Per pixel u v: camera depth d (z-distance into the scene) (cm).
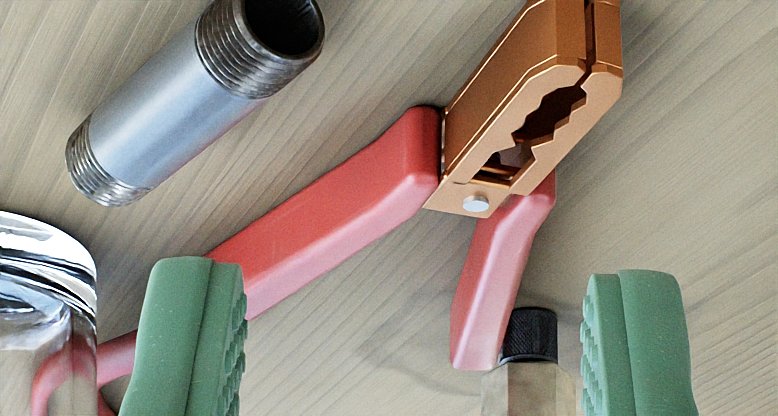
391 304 48.6
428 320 49.5
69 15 35.5
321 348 51.7
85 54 36.9
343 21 35.5
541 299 48.0
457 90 37.9
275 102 38.6
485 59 36.3
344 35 36.0
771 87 37.4
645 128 39.2
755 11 34.7
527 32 34.2
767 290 47.2
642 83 37.4
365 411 56.5
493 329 44.7
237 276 22.4
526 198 38.4
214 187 42.4
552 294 47.7
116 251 45.9
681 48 36.1
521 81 34.0
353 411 56.6
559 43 33.4
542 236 44.4
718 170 41.0
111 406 56.8
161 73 34.9
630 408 20.3
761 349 51.0
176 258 22.6
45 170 41.8
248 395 55.5
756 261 45.5
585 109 34.6
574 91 36.1
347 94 38.2
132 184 37.5
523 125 35.3
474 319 44.3
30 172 41.9
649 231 44.0
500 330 44.9
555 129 35.5
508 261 41.0
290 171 41.5
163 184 42.3
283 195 42.7
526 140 38.3
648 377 20.7
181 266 22.4
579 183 41.7
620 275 22.4
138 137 36.1
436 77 37.5
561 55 33.3
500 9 35.0
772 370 52.5
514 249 40.4
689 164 40.7
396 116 39.0
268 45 35.2
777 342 50.5
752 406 55.4
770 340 50.4
